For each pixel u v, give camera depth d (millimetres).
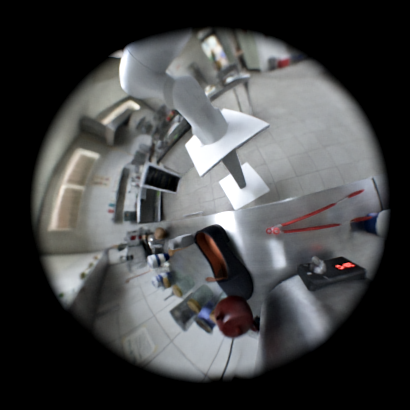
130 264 332
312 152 451
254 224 183
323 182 402
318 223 93
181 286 325
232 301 106
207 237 219
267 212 168
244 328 55
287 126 590
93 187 860
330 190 78
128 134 1563
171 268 389
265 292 127
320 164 409
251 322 62
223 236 199
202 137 257
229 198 1035
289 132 588
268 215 166
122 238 1298
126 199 1587
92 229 753
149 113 2214
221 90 347
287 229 135
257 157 861
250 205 882
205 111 158
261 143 826
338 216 63
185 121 694
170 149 1003
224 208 1076
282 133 646
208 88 397
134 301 215
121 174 1374
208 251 200
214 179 1223
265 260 151
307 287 50
